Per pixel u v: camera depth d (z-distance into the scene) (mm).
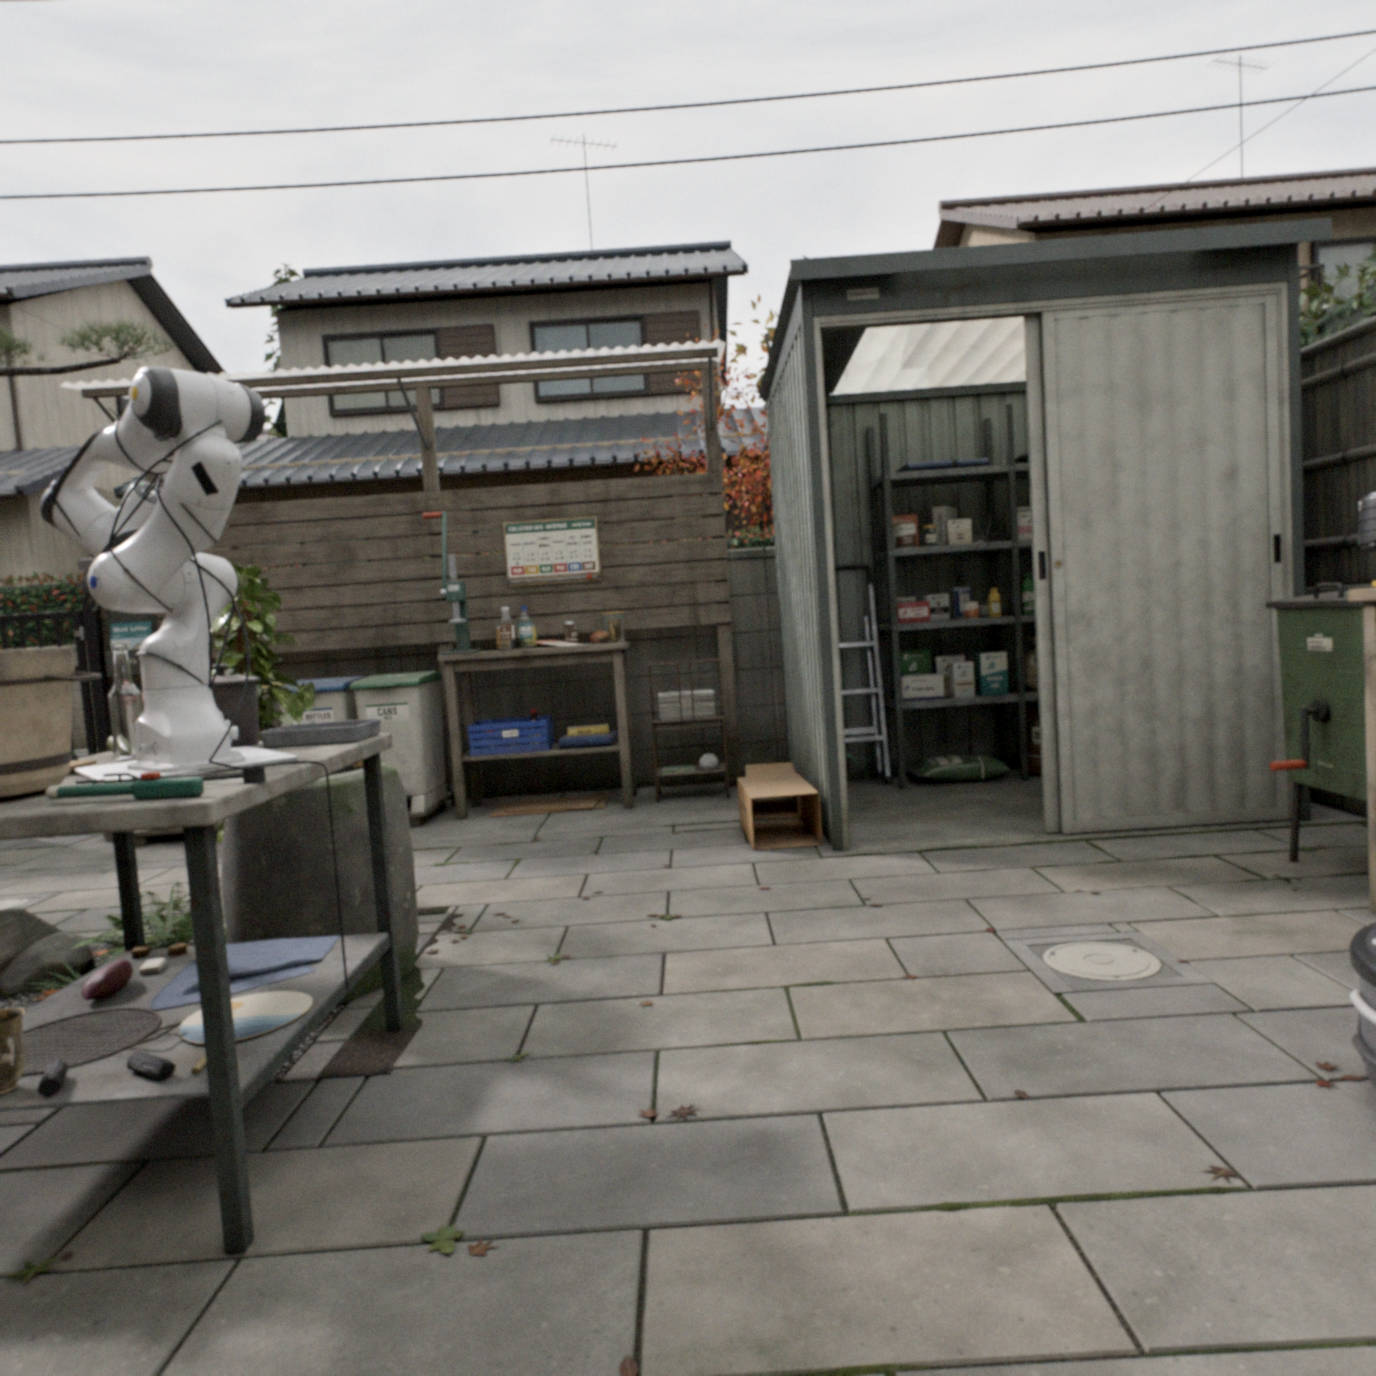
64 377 14541
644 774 5374
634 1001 2335
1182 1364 1146
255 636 3606
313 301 13729
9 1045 1525
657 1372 1184
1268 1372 1128
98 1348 1297
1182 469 3553
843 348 4289
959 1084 1829
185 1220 1569
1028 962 2414
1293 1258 1311
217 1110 1456
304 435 14489
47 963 2726
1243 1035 1954
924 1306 1264
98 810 1402
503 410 14471
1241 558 3577
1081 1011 2115
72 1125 1918
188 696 1784
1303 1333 1183
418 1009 2376
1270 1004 2088
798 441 3910
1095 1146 1598
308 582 5080
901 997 2250
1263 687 3606
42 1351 1301
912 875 3265
